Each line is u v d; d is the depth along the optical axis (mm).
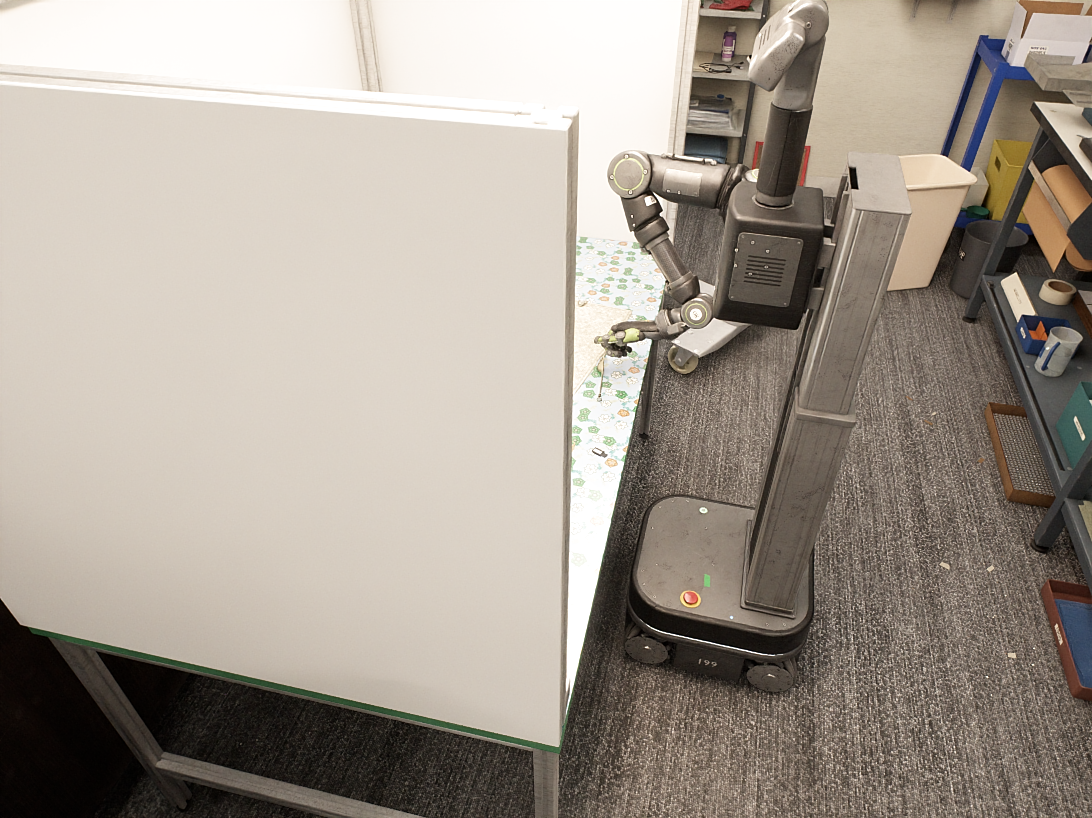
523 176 527
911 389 2774
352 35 1931
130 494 886
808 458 1442
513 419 673
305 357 683
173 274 657
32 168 620
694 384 2797
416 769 1707
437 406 684
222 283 651
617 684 1868
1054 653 1934
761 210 1256
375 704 1077
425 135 525
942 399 2729
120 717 1380
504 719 1019
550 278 573
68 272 684
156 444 814
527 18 1859
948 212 3081
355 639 976
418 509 782
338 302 635
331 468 772
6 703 1292
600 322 1839
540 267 569
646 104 1922
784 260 1258
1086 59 3311
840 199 1285
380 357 663
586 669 1899
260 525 865
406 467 745
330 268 615
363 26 1922
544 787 1173
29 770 1364
